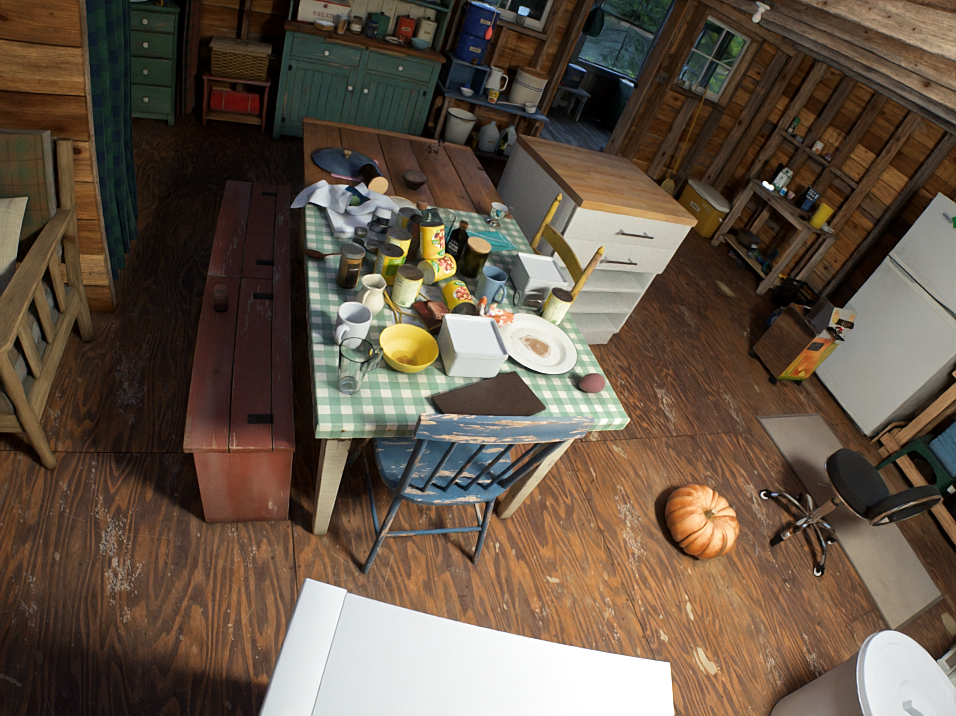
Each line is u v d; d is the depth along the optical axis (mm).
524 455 1279
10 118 1306
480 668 706
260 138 3531
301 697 603
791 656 1855
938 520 2794
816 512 2288
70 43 1225
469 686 682
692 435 2684
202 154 3130
